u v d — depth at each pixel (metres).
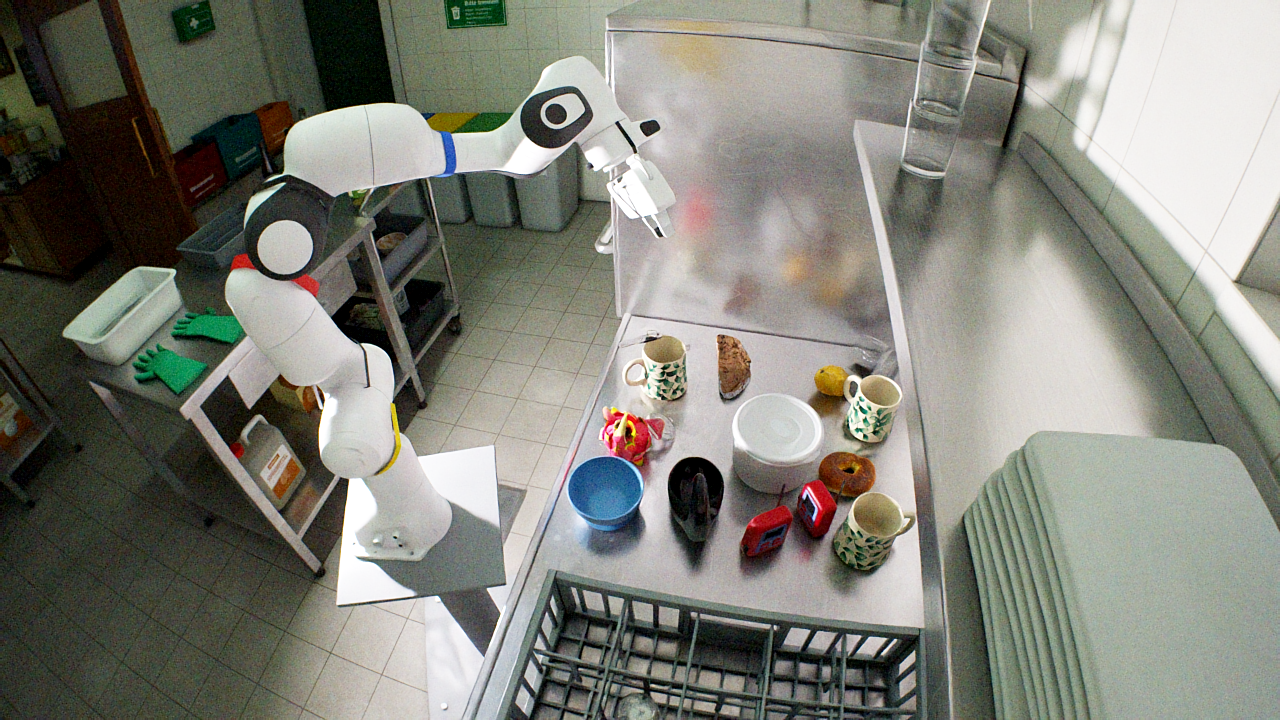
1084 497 0.227
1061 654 0.191
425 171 0.713
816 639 0.751
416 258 2.158
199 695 1.243
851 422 1.036
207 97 2.867
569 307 2.769
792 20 0.894
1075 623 0.185
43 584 1.369
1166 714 0.145
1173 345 0.418
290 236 0.560
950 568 0.285
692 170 1.054
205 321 1.245
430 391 2.313
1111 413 0.373
